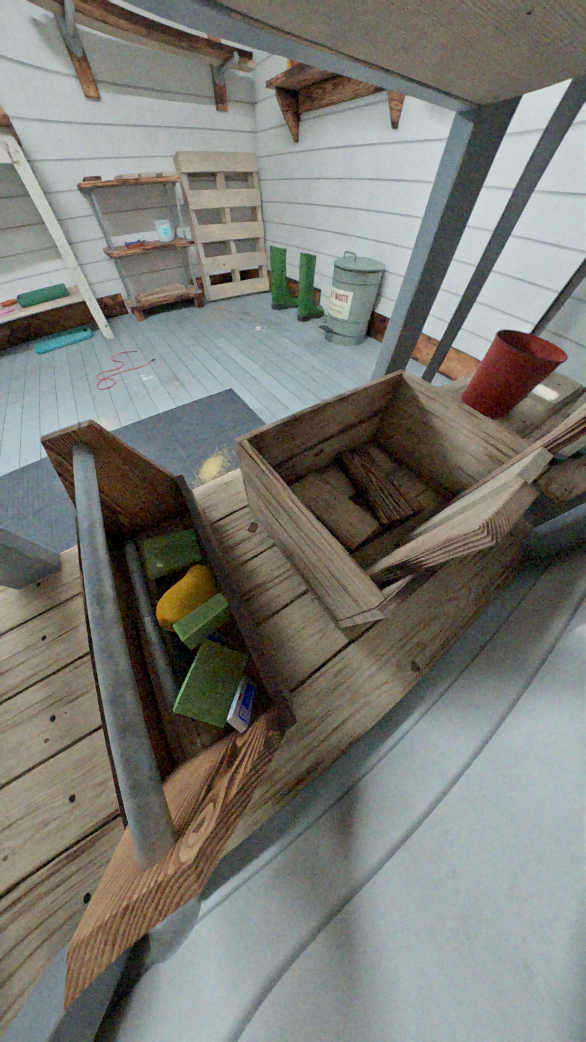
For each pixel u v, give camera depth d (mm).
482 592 395
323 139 1052
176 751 275
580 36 147
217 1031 127
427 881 133
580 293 681
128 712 134
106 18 814
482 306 932
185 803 150
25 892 210
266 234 1735
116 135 1077
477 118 226
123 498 353
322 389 1113
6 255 1183
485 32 138
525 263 754
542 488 501
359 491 464
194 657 332
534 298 784
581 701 169
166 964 178
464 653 366
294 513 266
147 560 365
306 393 1093
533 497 161
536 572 425
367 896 145
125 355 1325
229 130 1260
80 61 895
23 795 251
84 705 307
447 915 113
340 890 159
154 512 413
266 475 287
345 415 425
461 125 236
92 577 176
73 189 1141
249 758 168
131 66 960
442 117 713
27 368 1284
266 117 1210
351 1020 102
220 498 500
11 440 930
